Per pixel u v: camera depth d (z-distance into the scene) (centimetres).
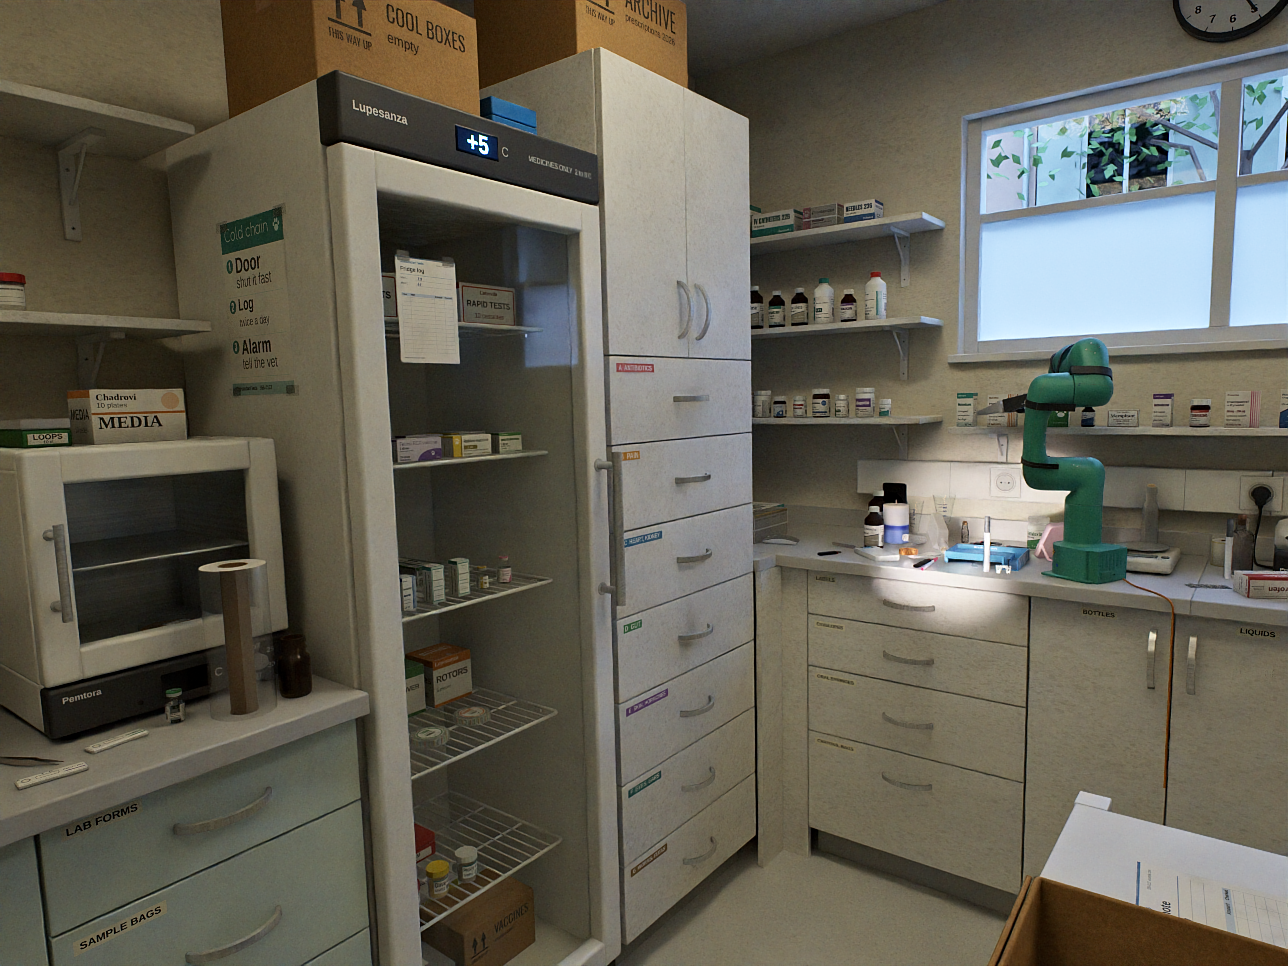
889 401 247.6
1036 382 188.4
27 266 142.1
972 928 206.9
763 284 286.8
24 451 108.7
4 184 139.0
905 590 212.8
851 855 237.6
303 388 134.6
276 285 136.2
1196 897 78.8
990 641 201.7
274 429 141.5
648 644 189.1
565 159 158.9
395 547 132.5
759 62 279.0
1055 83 225.8
